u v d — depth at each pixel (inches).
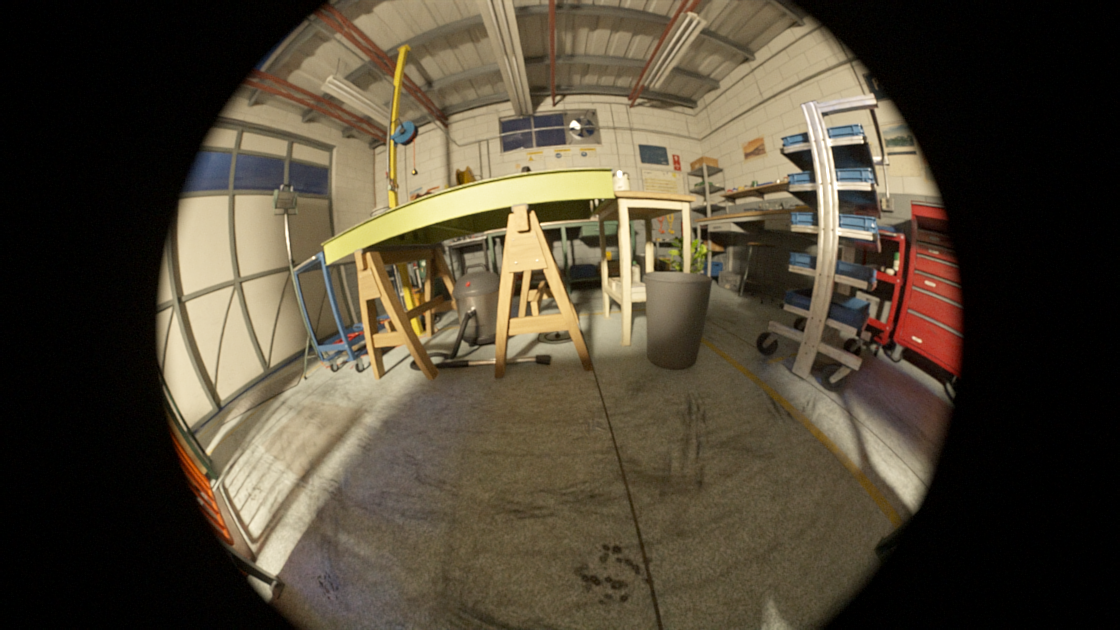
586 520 13.72
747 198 72.53
